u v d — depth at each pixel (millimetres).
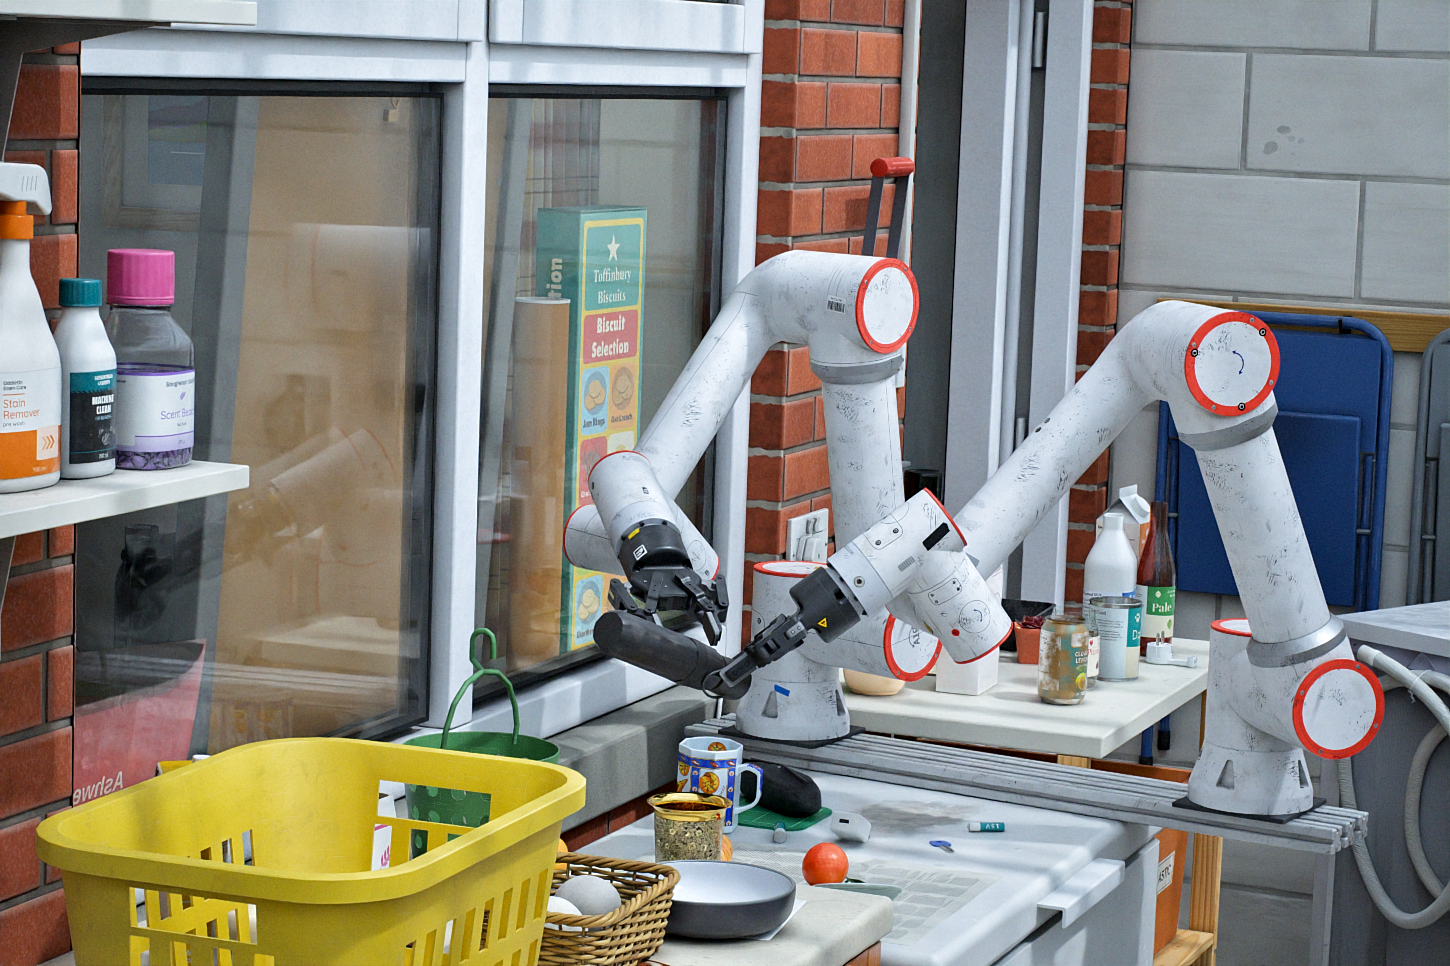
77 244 2892
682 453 3925
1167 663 4666
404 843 2851
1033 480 3683
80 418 2666
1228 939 6123
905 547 3533
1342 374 5867
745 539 4568
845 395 3953
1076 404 3703
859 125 4711
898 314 3941
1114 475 6113
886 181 4850
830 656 4075
